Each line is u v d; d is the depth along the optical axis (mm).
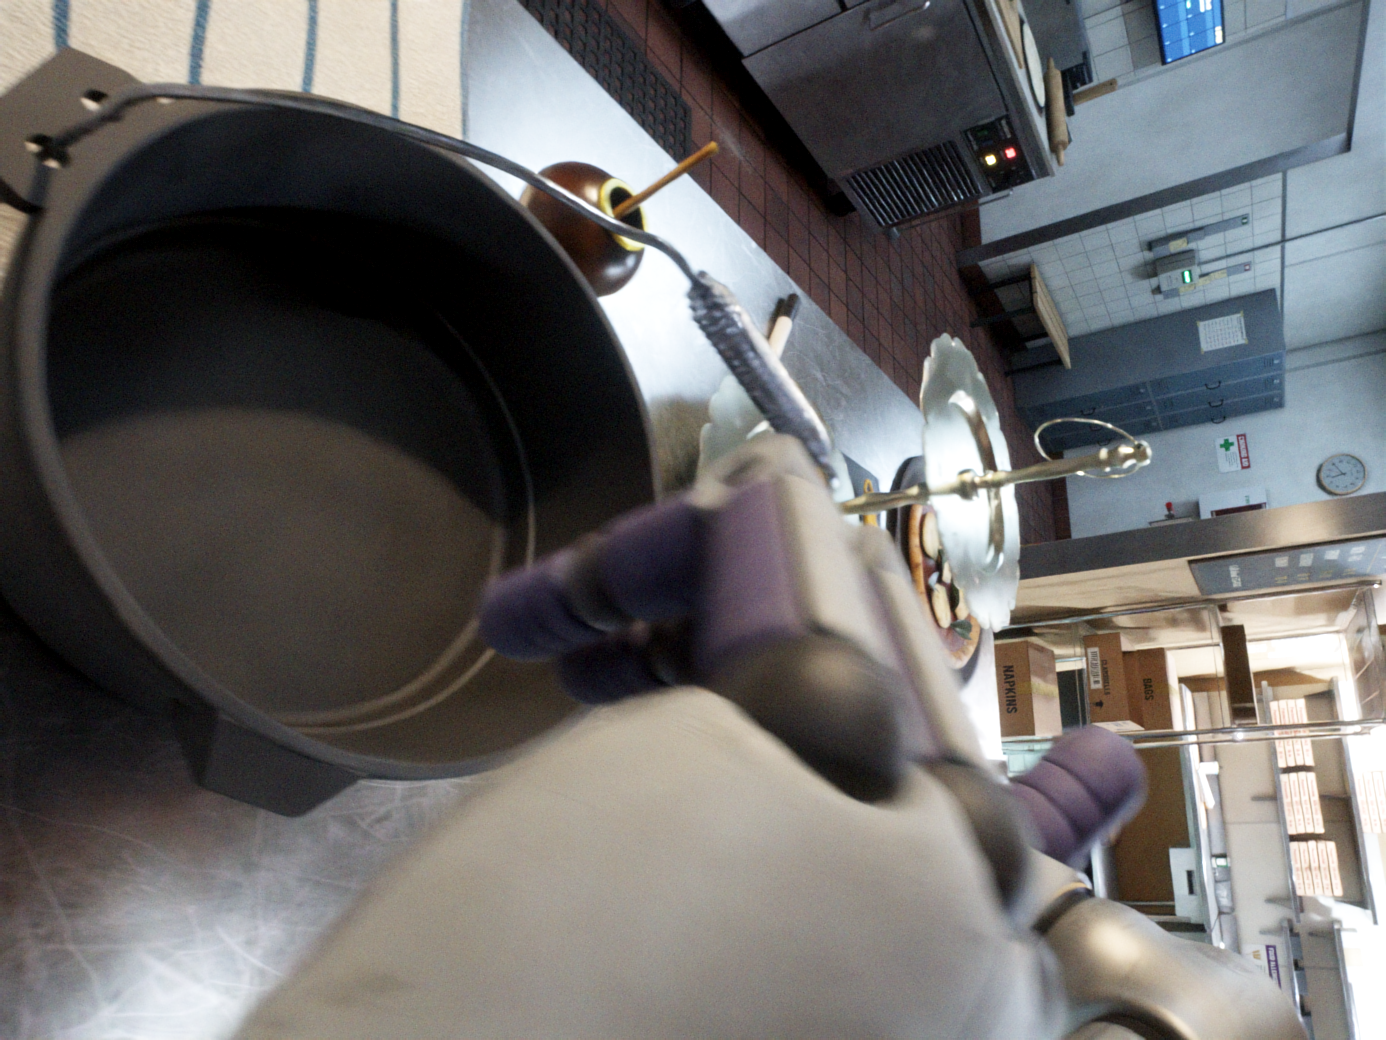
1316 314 5733
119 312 358
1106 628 3832
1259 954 5525
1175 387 5760
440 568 487
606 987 51
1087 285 5306
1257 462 6161
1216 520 2608
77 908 327
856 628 76
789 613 75
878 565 121
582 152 663
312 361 432
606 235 556
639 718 62
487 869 53
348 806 427
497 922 51
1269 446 6147
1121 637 3472
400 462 472
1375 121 4028
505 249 450
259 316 411
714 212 837
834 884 59
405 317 480
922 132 2850
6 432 245
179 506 369
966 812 78
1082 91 3499
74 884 327
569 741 61
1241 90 4692
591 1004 50
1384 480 5774
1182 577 2893
